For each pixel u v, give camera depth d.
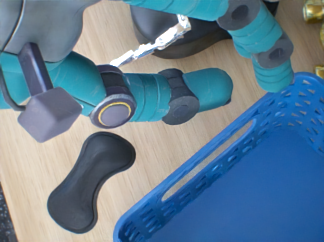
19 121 0.327
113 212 0.617
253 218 0.605
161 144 0.635
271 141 0.626
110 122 0.492
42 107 0.320
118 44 0.668
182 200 0.582
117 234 0.495
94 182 0.622
